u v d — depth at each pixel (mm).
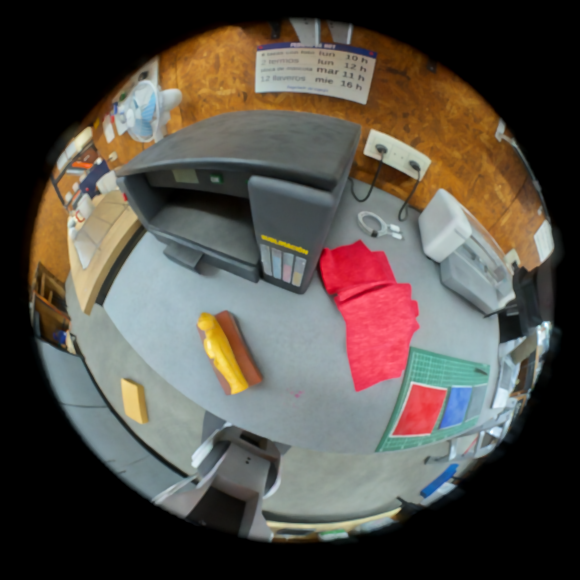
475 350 201
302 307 236
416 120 177
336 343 215
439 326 230
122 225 244
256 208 117
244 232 213
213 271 251
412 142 238
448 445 410
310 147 103
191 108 279
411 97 124
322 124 164
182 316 214
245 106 287
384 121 228
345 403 177
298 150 98
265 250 165
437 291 265
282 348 208
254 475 150
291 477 492
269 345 209
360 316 219
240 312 226
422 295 258
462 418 121
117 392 546
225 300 232
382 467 483
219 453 178
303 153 95
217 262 219
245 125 145
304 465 551
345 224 316
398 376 180
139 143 404
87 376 391
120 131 253
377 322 198
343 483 441
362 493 341
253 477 143
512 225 150
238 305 230
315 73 158
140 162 113
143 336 189
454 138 145
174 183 169
